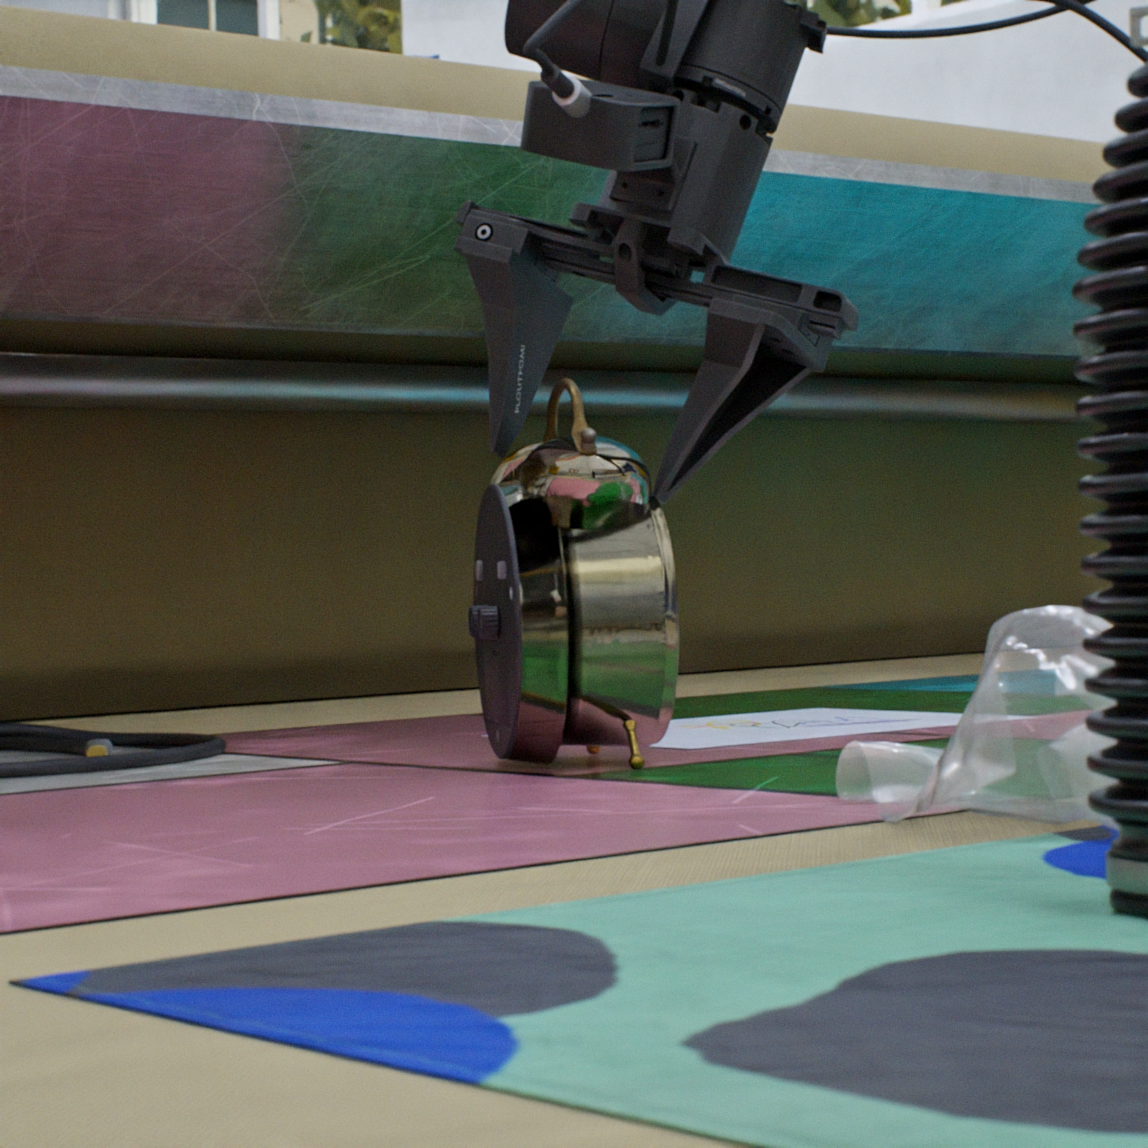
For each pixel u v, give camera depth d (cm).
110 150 110.9
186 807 88.1
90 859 73.1
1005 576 189.2
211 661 145.9
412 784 94.5
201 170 114.5
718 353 99.1
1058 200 147.7
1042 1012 44.5
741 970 49.9
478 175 123.2
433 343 154.2
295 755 110.8
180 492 144.5
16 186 110.5
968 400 182.3
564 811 82.7
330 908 61.5
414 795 90.0
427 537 155.5
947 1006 45.3
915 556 183.0
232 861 71.5
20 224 112.8
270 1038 44.4
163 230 117.2
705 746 107.9
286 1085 40.7
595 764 101.0
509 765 101.9
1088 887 60.4
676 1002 46.6
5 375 134.5
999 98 634.1
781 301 100.0
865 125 150.4
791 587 175.1
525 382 104.9
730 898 60.4
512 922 57.5
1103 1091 37.9
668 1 97.9
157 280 120.3
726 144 101.1
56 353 139.1
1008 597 189.4
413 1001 47.5
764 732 115.2
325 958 53.1
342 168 118.5
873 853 69.2
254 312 125.7
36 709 140.7
